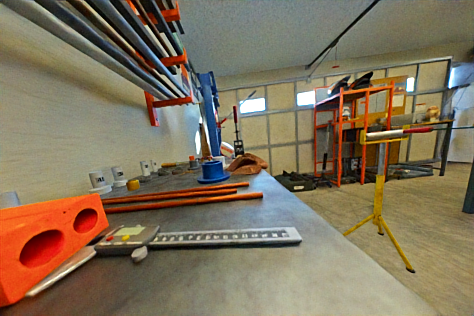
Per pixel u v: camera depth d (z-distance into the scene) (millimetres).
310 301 74
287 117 2530
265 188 247
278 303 75
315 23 1505
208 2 1143
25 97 277
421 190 1671
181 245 122
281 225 139
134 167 561
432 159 2595
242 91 2461
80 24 265
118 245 123
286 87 2436
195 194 245
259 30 1506
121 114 525
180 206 215
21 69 276
